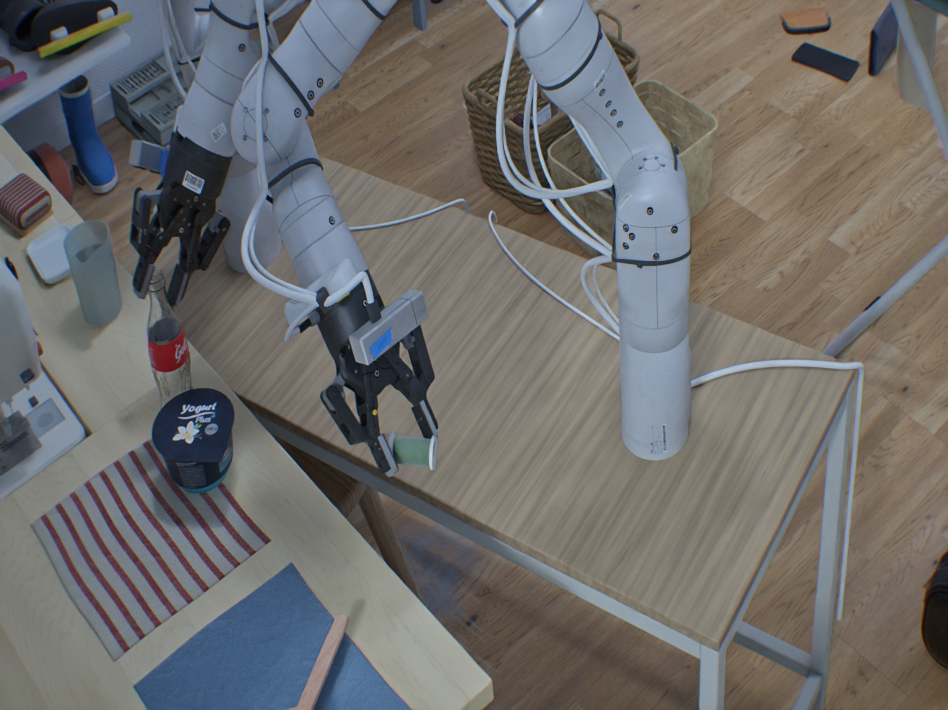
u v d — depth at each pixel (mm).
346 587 1582
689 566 1718
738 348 1966
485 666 2465
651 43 3757
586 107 1628
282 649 1531
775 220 3199
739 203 3254
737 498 1782
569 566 1742
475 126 3333
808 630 2431
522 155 3212
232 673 1516
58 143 3731
